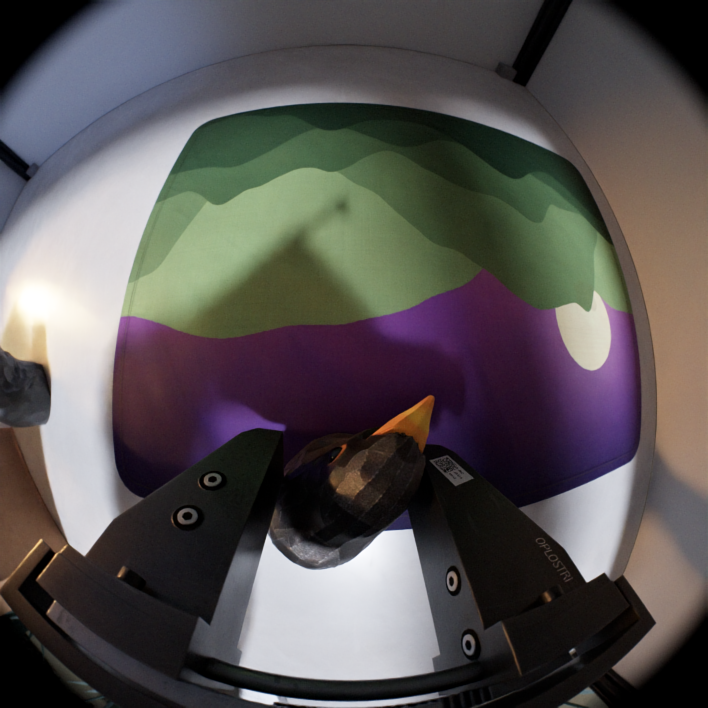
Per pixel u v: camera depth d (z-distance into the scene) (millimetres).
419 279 142
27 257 141
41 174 172
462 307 141
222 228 144
